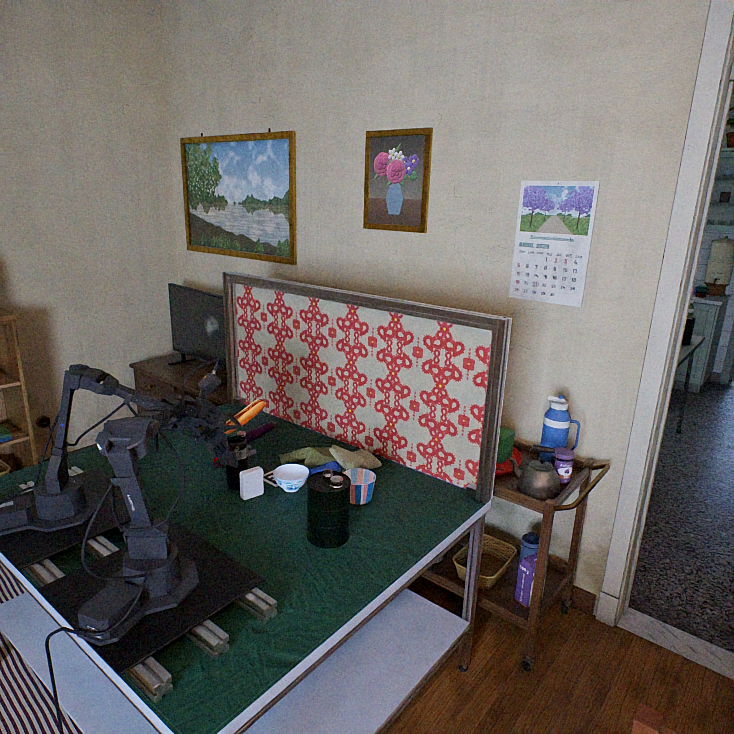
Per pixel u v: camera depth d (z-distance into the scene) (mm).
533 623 1976
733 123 4926
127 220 3426
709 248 5326
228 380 2599
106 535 1607
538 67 2036
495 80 2146
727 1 1646
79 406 3434
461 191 2333
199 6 3097
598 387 2143
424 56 2310
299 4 2660
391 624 1959
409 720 1856
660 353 1963
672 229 1859
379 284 2709
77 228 3207
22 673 1983
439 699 1938
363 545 1598
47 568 1407
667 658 2143
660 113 1827
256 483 1821
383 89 2467
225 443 1679
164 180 3559
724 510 3201
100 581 1350
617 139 1923
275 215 3053
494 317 1687
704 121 1742
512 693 1970
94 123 3161
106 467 1998
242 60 2976
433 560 1633
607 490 2206
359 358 2106
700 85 1729
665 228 1887
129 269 3501
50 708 1854
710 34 1688
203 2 3071
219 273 3490
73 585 1334
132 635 1190
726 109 1779
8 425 3057
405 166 2462
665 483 3490
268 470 2012
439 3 2222
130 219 3439
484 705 1920
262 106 2954
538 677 2040
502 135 2173
